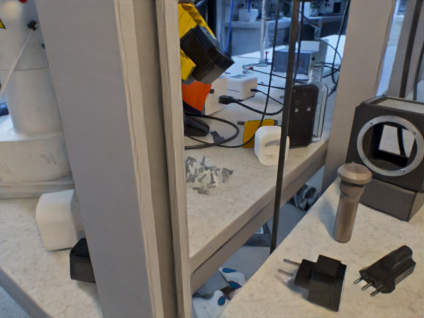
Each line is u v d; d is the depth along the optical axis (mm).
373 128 434
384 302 322
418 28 1015
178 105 193
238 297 330
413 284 343
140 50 198
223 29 4600
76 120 197
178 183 212
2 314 1289
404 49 1056
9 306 1323
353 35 612
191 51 260
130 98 164
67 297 332
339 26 6579
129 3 149
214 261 448
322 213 461
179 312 267
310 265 331
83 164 211
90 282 343
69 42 174
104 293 267
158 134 215
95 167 203
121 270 232
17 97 484
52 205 371
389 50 2093
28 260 381
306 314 311
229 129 779
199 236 418
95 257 252
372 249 392
